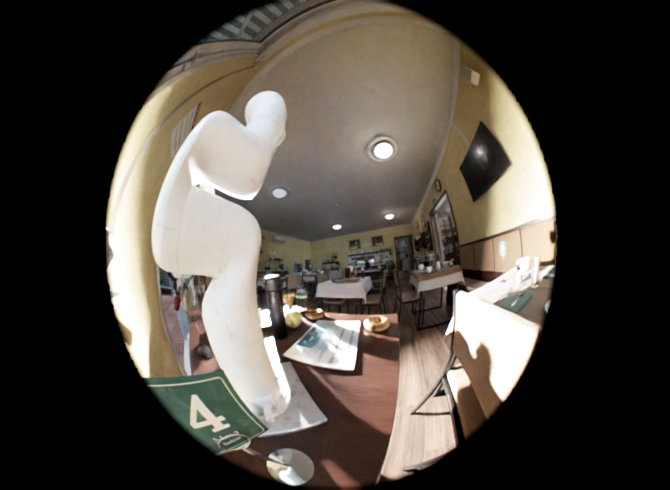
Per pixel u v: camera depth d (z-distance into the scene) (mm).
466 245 1086
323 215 4495
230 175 97
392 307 2196
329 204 3693
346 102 852
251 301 113
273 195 2796
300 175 2279
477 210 690
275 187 2494
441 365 324
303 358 225
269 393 66
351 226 6032
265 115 111
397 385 97
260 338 109
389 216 4617
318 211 4124
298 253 7593
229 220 96
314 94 721
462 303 168
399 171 2127
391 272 5646
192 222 51
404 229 6021
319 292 1784
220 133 52
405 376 451
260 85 389
